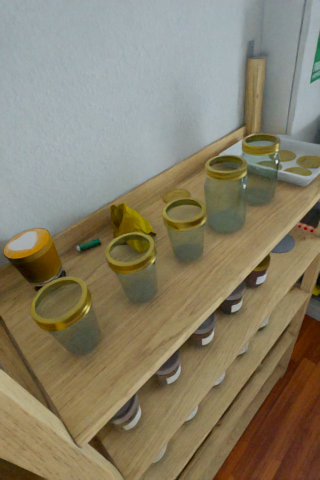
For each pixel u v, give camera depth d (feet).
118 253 1.763
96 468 1.175
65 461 0.981
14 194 1.514
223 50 2.198
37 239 1.456
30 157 1.497
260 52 2.531
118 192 2.020
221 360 2.024
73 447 0.982
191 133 2.317
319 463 4.015
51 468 0.937
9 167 1.444
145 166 2.104
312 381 4.844
